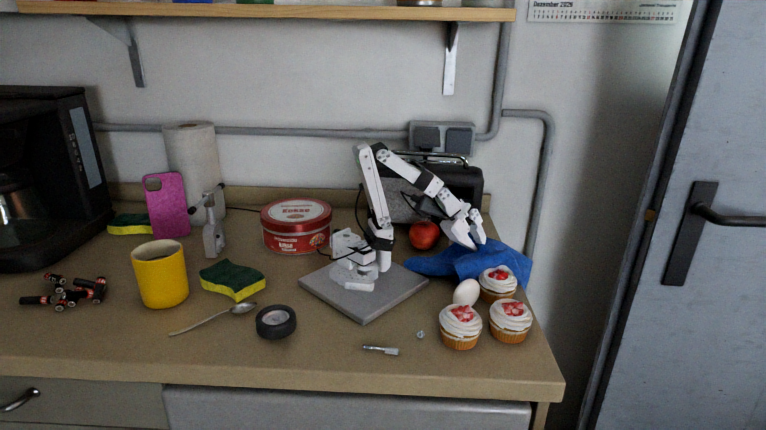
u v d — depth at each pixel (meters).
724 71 0.710
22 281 0.808
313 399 0.639
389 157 0.702
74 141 0.896
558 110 1.038
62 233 0.902
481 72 1.011
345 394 0.644
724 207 0.798
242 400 0.643
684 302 0.884
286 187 1.143
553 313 1.269
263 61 1.024
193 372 0.624
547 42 0.979
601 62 0.991
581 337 1.298
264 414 0.651
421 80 1.025
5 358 0.631
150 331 0.685
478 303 0.768
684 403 0.985
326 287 0.784
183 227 0.977
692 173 0.780
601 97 1.021
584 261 1.196
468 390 0.613
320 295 0.767
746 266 0.840
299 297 0.776
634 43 0.972
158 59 1.034
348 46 1.002
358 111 1.061
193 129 0.955
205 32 1.005
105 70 1.050
